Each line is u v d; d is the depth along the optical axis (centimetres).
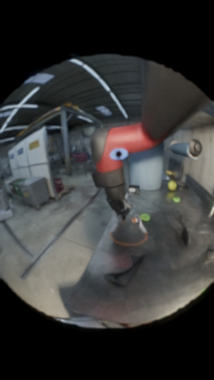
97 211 200.1
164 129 12.8
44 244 120.4
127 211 33.5
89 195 267.7
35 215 186.6
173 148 63.3
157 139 18.4
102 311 11.1
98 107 778.4
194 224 34.4
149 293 14.9
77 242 130.0
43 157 196.7
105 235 36.6
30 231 141.0
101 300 14.5
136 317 7.7
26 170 243.1
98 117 1085.7
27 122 644.2
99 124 721.2
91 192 284.6
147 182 69.0
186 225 35.3
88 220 175.5
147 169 65.1
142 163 64.9
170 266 21.1
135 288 17.3
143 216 44.5
